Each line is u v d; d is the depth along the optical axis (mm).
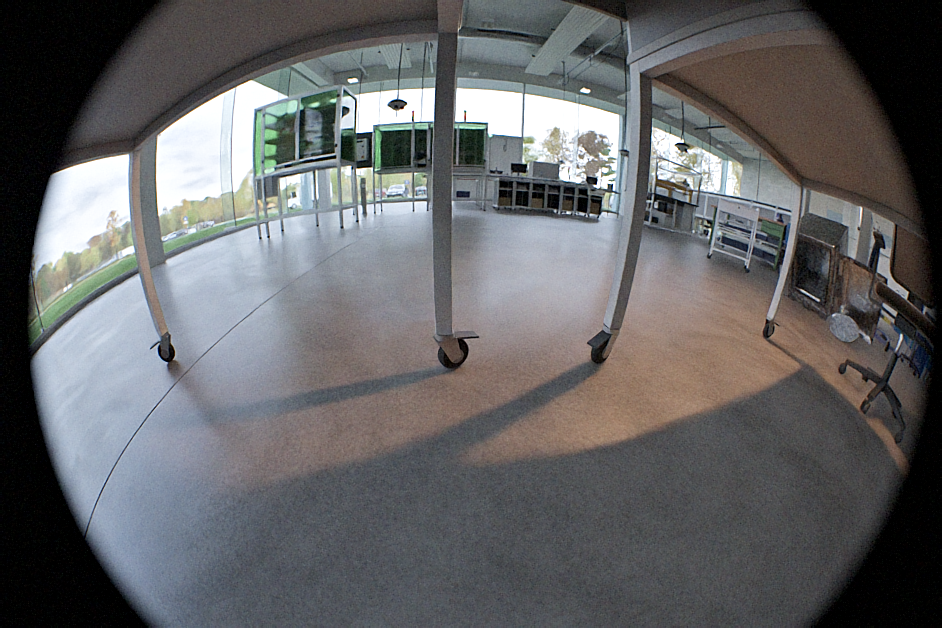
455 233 2444
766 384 509
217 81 223
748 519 212
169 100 166
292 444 374
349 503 302
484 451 413
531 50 7088
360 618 156
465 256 1608
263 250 2051
